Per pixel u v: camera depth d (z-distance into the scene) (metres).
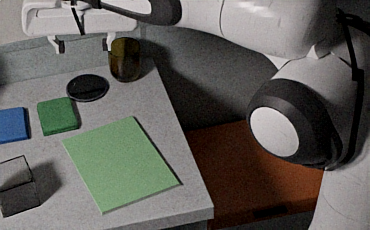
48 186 1.410
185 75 1.750
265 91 0.810
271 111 0.799
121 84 1.618
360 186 0.836
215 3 0.844
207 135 1.831
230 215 1.652
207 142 1.808
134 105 1.561
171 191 1.370
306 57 0.831
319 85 0.796
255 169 1.721
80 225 1.330
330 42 0.825
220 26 0.860
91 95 1.588
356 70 0.812
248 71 1.780
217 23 0.858
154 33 1.641
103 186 1.382
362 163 0.820
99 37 1.619
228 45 1.709
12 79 1.657
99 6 0.940
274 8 0.799
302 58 0.833
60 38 1.596
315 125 0.784
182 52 1.697
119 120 1.516
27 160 1.469
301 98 0.784
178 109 1.827
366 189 0.834
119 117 1.538
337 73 0.805
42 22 1.181
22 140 1.514
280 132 0.798
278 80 0.811
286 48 0.812
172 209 1.337
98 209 1.354
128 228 1.331
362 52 0.829
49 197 1.389
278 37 0.806
